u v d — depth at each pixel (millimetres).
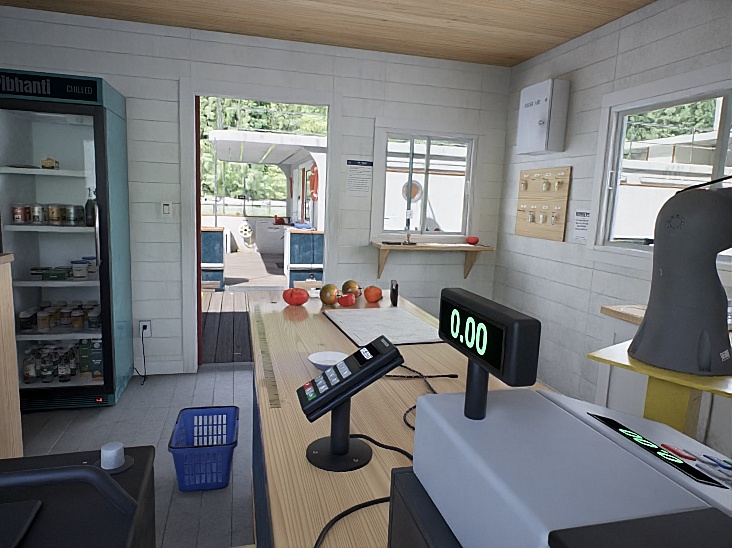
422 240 4036
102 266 2884
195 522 2049
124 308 3294
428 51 3678
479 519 413
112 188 2965
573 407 555
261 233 11461
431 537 464
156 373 3676
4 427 1897
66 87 2702
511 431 476
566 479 395
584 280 3156
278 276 8363
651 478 402
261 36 3496
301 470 767
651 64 2651
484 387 493
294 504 682
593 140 3080
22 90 2653
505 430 477
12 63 3162
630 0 2634
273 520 648
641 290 2713
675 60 2506
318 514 662
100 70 3290
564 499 368
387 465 792
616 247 2923
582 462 423
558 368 3408
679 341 1213
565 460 425
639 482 395
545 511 352
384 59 3743
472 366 492
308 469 771
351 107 3738
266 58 3535
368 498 703
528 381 422
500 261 4158
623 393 2237
